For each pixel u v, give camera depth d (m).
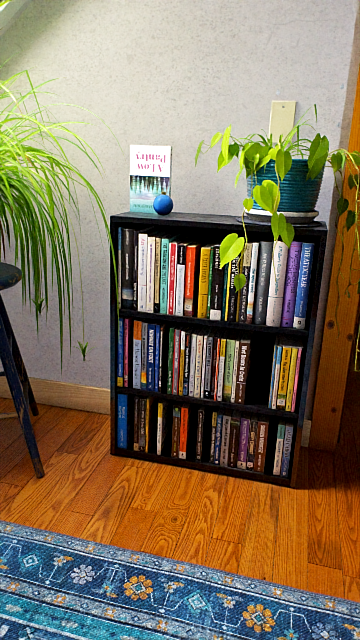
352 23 1.388
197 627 1.052
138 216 1.437
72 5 1.556
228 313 1.431
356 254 1.535
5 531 1.294
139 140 1.620
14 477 1.528
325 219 1.546
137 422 1.608
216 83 1.515
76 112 1.645
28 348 1.950
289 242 1.182
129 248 1.453
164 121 1.584
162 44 1.522
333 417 1.700
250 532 1.339
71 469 1.578
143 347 1.527
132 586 1.146
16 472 1.552
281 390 1.456
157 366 1.535
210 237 1.611
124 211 1.699
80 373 1.923
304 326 1.394
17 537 1.274
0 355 1.461
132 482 1.526
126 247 1.455
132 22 1.526
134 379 1.570
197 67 1.516
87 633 1.030
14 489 1.473
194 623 1.061
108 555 1.228
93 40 1.569
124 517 1.375
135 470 1.586
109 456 1.655
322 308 1.625
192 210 1.640
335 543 1.314
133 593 1.128
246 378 1.474
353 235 1.521
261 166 1.242
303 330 1.384
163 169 1.501
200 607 1.099
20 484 1.496
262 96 1.494
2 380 2.000
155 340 1.515
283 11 1.420
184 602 1.110
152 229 1.537
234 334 1.507
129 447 1.657
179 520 1.372
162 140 1.602
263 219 1.370
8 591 1.121
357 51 1.403
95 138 1.653
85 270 1.796
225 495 1.484
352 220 1.446
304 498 1.486
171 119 1.577
